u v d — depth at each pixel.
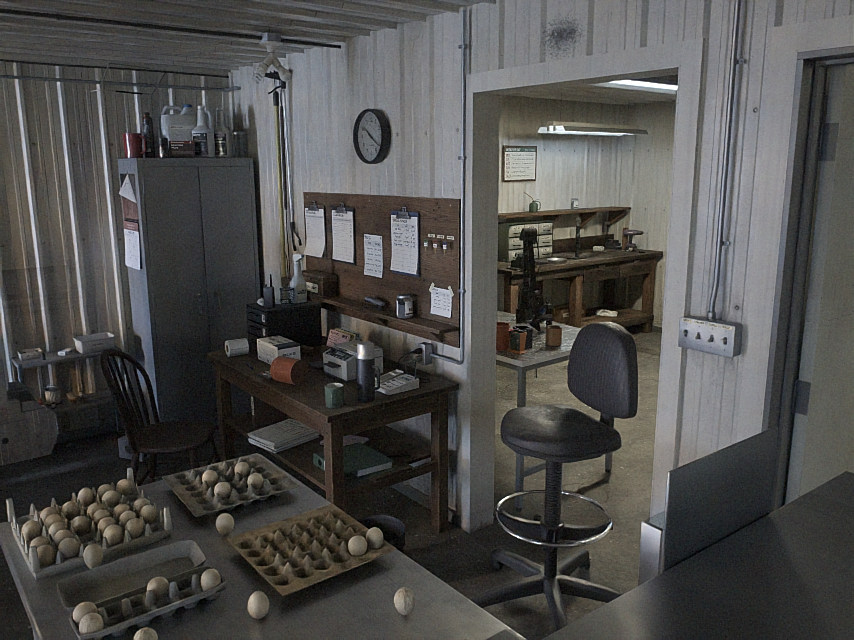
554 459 2.518
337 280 4.121
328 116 3.999
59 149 4.400
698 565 0.443
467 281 3.240
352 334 3.729
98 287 4.670
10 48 3.982
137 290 4.611
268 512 1.893
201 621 1.438
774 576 0.431
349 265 3.996
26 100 4.248
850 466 2.533
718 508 0.469
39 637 1.395
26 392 3.346
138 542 1.718
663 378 2.486
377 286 3.802
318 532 1.730
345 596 1.520
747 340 2.226
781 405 2.235
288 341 3.718
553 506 2.758
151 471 3.797
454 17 3.113
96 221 4.599
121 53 4.140
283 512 1.893
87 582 1.522
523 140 6.871
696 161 2.293
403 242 3.541
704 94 2.254
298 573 1.581
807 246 2.178
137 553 1.590
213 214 4.625
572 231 7.529
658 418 2.525
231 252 4.742
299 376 3.330
